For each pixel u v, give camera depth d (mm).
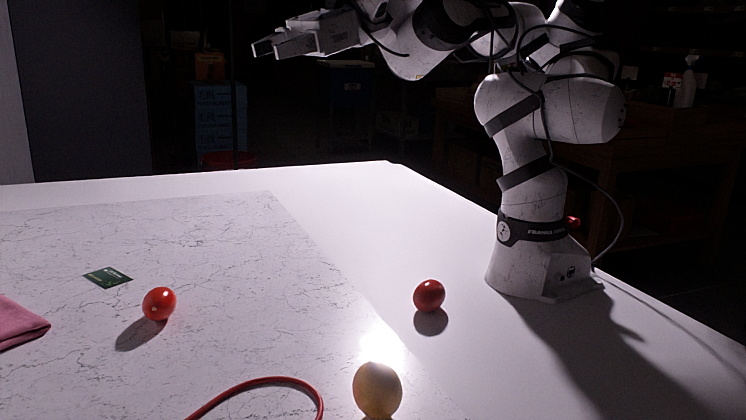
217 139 3069
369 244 1218
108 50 2309
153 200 1444
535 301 992
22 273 1018
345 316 913
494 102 963
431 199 1550
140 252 1127
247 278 1032
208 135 3044
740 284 2854
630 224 2810
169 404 691
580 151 2684
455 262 1143
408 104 5941
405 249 1199
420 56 969
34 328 817
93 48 2271
